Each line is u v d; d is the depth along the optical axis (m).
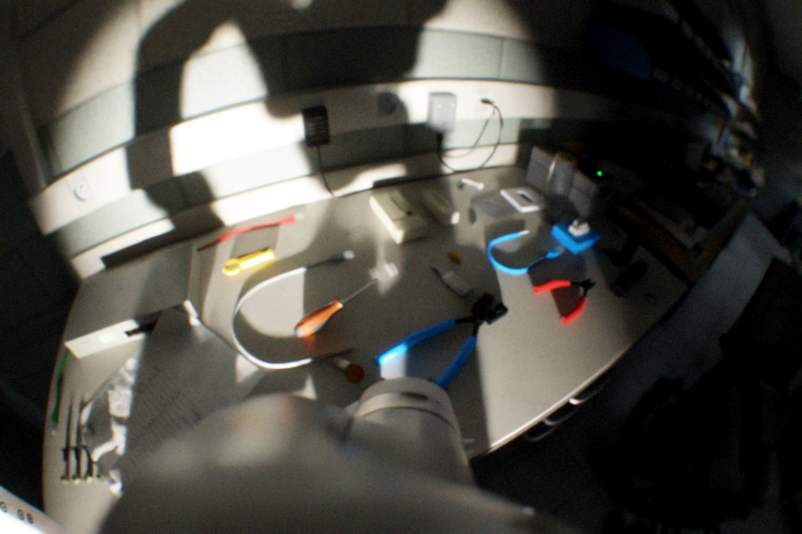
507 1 0.513
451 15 0.509
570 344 0.401
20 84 0.178
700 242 0.598
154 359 0.368
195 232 0.583
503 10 0.528
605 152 0.913
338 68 0.516
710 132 1.339
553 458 1.025
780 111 1.705
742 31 0.805
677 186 0.807
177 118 0.439
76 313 0.365
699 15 0.483
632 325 0.418
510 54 0.617
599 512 0.818
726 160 1.799
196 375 0.358
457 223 0.608
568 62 0.684
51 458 0.207
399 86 0.538
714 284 1.725
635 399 1.163
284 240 0.568
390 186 0.714
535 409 0.335
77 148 0.351
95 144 0.372
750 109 1.449
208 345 0.394
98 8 0.212
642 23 0.555
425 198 0.635
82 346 0.340
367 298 0.466
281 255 0.537
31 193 0.305
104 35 0.256
